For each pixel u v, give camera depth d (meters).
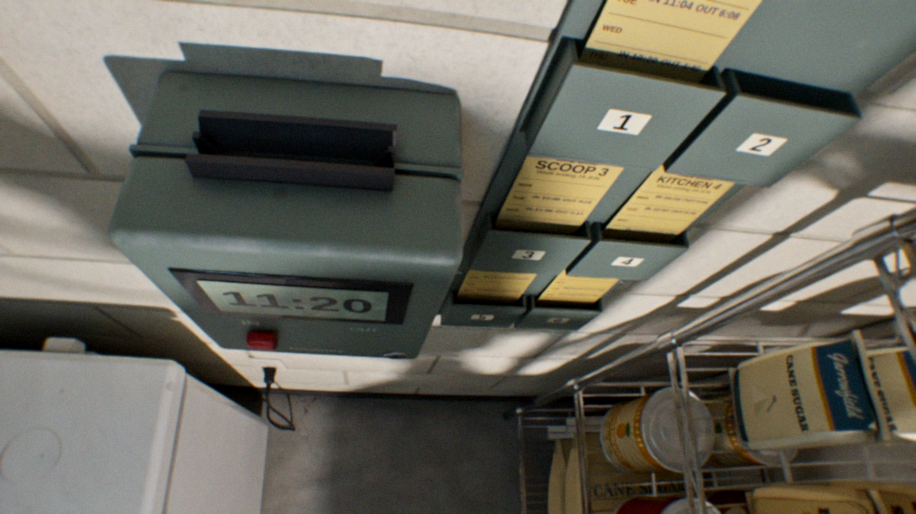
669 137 0.328
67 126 0.347
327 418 1.499
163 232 0.251
